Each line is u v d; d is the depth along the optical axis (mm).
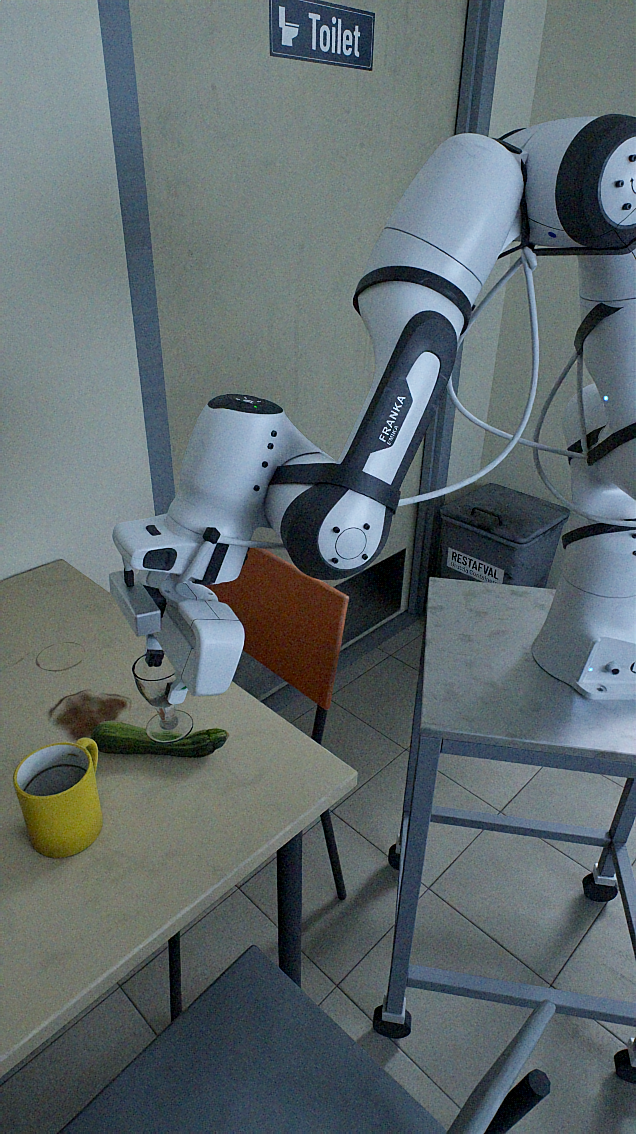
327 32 1392
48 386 1184
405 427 619
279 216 1472
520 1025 1308
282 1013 893
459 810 1487
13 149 1016
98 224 1145
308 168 1481
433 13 1572
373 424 608
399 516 2238
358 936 1452
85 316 1186
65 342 1177
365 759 1883
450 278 624
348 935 1454
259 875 1572
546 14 1758
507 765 1875
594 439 853
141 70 1162
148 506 1429
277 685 2092
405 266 618
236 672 1928
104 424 1287
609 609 919
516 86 1782
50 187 1071
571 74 1766
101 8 1032
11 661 1044
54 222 1094
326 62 1416
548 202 628
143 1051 853
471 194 606
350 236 1639
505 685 969
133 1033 1283
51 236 1099
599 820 1723
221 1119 793
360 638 2341
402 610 2479
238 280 1457
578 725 903
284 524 638
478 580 2142
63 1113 1174
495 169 606
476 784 1815
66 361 1191
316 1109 803
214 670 668
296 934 1017
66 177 1083
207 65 1240
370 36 1471
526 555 2032
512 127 1831
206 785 845
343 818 1713
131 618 674
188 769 867
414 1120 796
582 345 806
